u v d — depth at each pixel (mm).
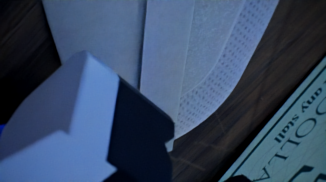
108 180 71
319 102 184
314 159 205
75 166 64
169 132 81
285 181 204
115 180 71
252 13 142
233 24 142
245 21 143
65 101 74
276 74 165
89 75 75
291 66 166
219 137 171
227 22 138
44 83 85
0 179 55
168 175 76
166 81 139
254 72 159
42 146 62
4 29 113
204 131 166
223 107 163
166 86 140
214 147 174
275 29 152
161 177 75
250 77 160
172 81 140
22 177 57
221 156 179
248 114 171
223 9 134
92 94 74
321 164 210
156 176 74
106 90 76
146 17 122
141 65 133
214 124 166
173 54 134
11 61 119
